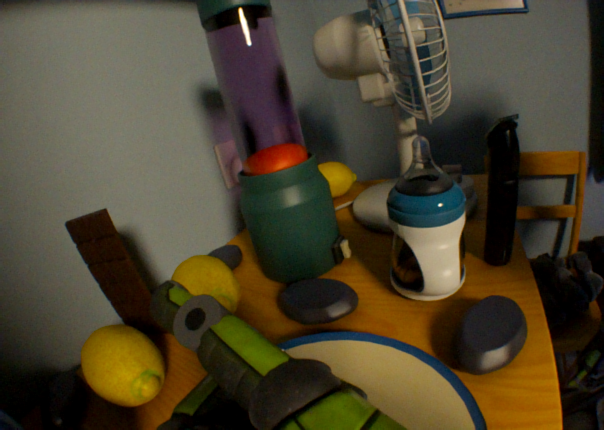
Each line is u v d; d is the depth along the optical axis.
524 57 0.598
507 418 0.107
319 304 0.239
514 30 0.576
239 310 0.291
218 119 0.484
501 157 0.200
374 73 0.354
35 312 0.204
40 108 0.216
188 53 0.413
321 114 0.874
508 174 0.201
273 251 0.301
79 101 0.261
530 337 0.153
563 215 0.662
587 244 0.691
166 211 0.388
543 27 0.517
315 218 0.292
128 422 0.160
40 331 0.205
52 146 0.235
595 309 0.467
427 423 0.123
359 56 0.328
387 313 0.236
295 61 0.736
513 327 0.147
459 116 0.795
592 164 0.595
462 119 0.794
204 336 0.063
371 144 0.990
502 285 0.215
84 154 0.274
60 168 0.246
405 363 0.166
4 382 0.144
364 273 0.302
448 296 0.230
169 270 0.386
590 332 0.421
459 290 0.232
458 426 0.109
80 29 0.241
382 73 0.354
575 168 0.602
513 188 0.205
